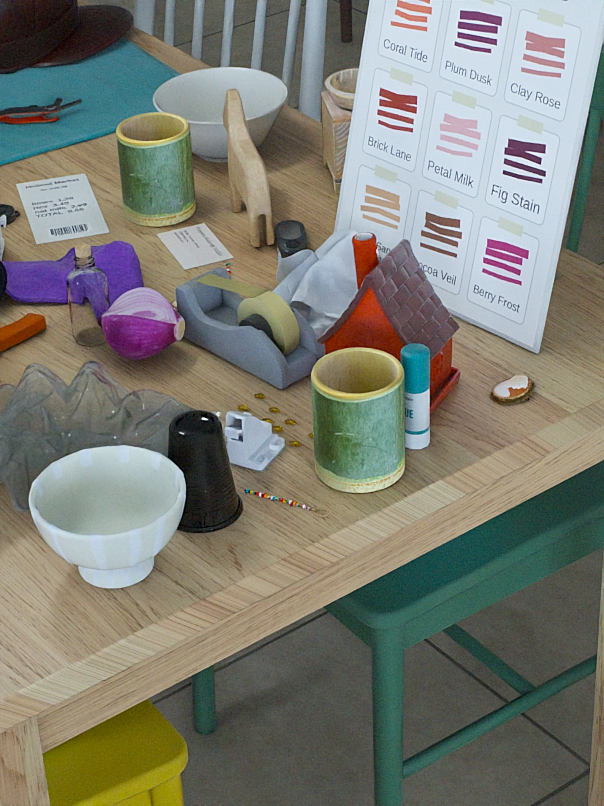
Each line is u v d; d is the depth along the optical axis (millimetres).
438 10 1809
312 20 2467
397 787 2095
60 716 1528
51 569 1557
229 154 2037
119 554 1476
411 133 1862
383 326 1686
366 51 1885
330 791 2378
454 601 2034
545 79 1734
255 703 2518
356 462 1610
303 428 1715
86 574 1538
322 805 2358
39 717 1514
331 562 1594
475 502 1748
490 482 1683
